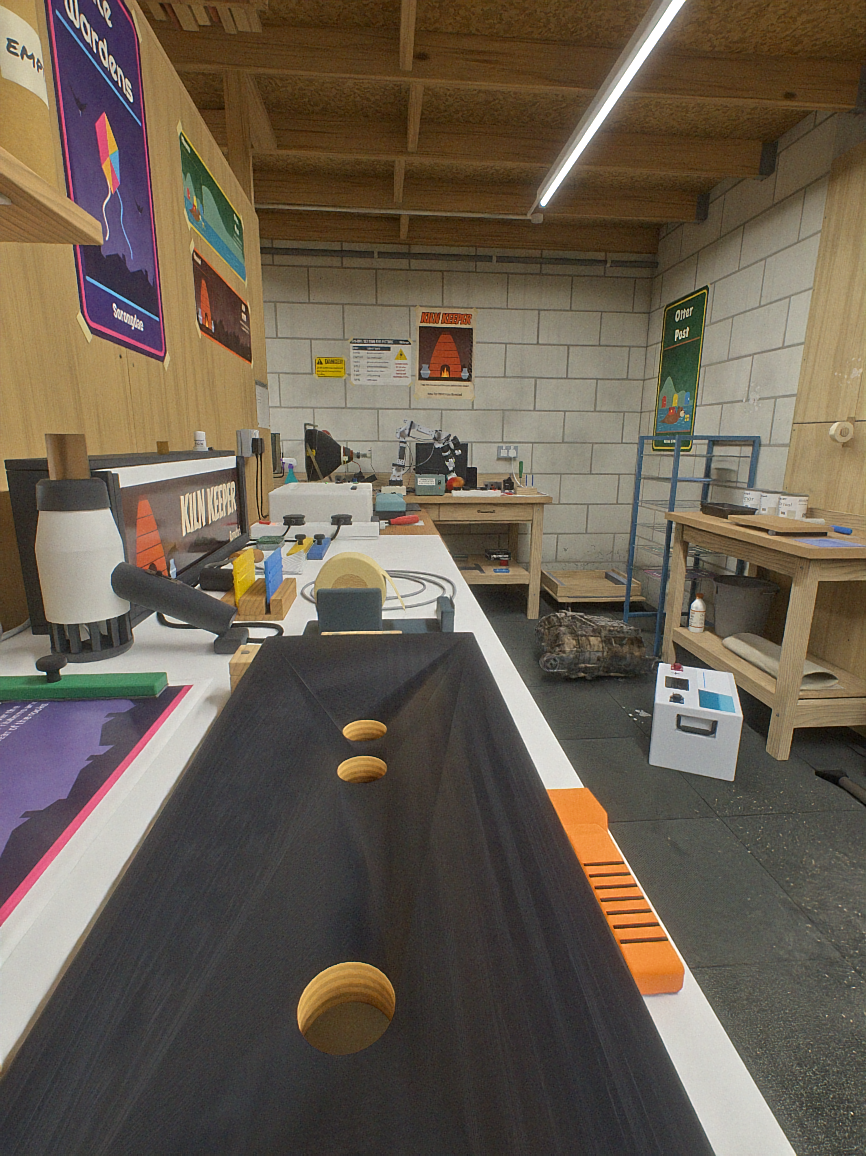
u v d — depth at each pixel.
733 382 3.098
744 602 2.636
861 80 2.187
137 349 1.086
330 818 0.282
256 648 0.525
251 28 1.695
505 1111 0.160
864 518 2.238
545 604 4.098
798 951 1.313
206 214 1.524
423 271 3.867
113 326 0.990
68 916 0.285
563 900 0.233
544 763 0.424
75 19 0.878
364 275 3.840
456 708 0.400
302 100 2.454
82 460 0.586
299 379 3.956
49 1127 0.155
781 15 1.943
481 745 0.351
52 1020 0.183
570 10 1.928
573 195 3.262
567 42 2.076
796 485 2.632
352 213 3.672
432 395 4.056
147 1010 0.187
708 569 3.359
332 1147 0.151
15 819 0.354
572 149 2.464
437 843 0.265
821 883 1.517
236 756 0.337
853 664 2.323
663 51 2.109
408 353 3.977
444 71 2.064
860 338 2.269
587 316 4.024
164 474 0.864
